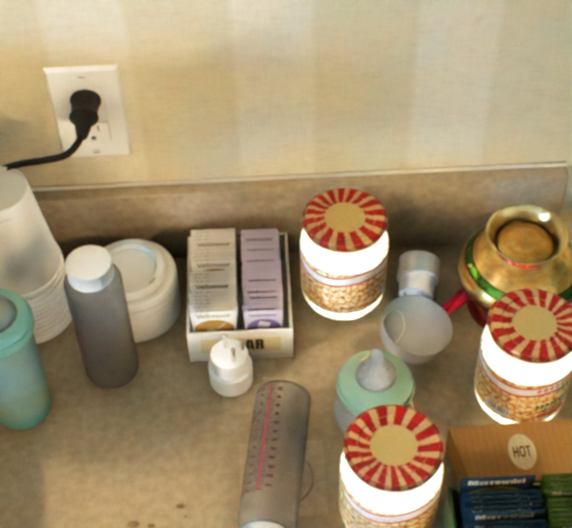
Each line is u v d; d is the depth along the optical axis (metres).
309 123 1.154
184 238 1.247
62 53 1.075
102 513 1.074
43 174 1.193
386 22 1.063
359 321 1.209
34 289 1.144
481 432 1.077
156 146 1.169
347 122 1.155
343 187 1.197
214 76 1.103
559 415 1.129
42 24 1.049
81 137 1.074
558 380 1.051
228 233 1.205
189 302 1.174
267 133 1.162
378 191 1.203
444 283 1.239
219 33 1.065
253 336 1.154
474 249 1.168
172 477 1.096
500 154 1.197
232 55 1.085
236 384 1.137
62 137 1.149
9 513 1.076
